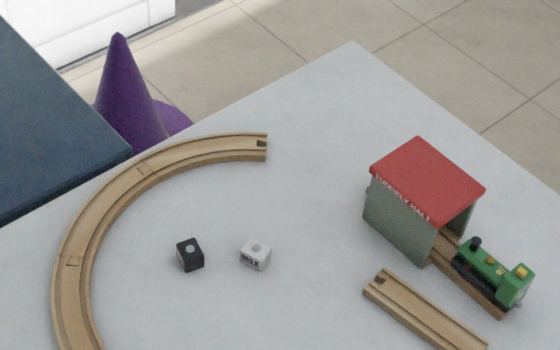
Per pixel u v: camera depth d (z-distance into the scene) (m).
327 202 1.009
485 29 2.010
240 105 1.110
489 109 1.818
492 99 1.841
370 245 0.971
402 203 0.919
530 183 1.060
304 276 0.933
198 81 1.798
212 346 0.864
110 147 1.079
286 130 1.086
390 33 1.968
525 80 1.895
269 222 0.981
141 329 0.870
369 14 2.011
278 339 0.876
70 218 0.959
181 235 0.957
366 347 0.879
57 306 0.870
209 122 1.083
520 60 1.942
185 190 1.002
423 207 0.893
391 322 0.902
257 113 1.102
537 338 0.905
